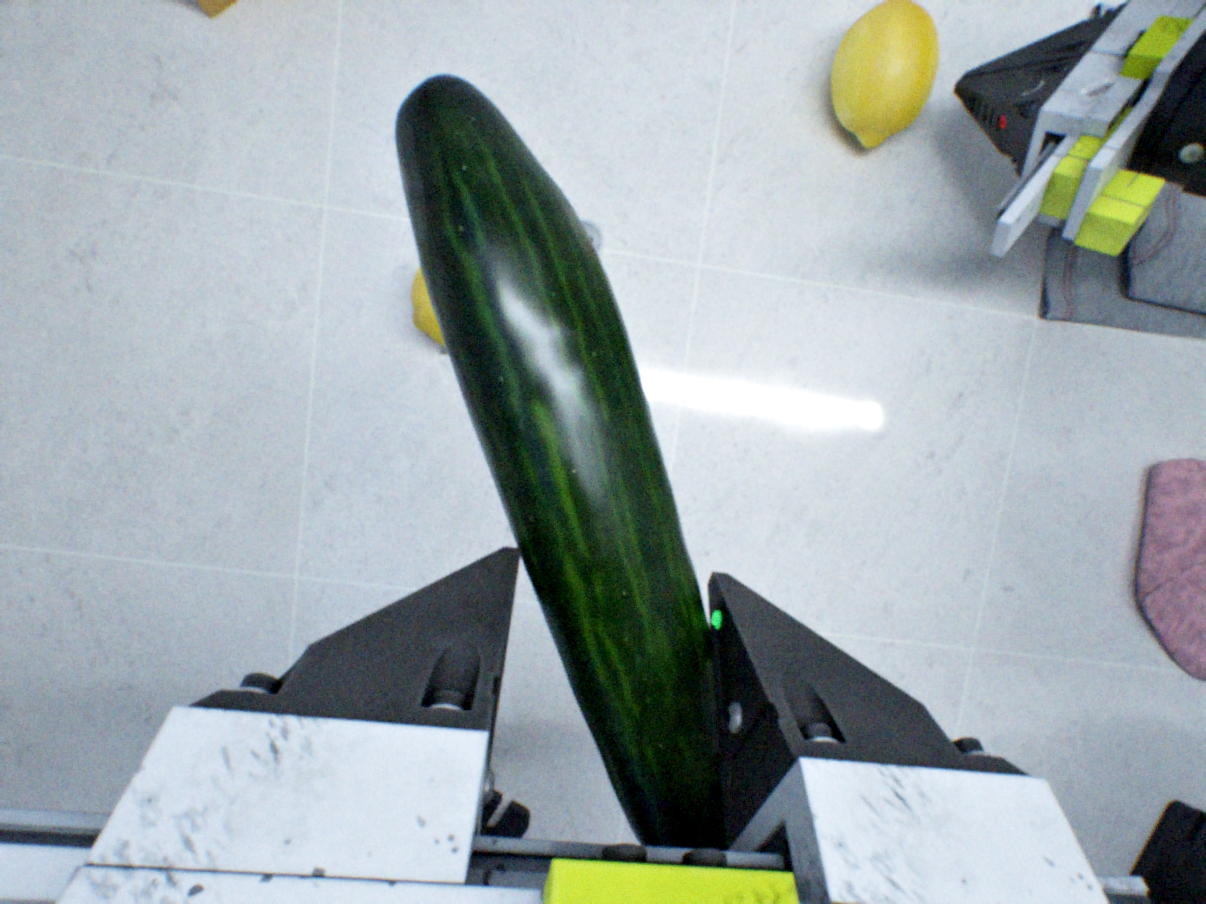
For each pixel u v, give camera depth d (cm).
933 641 46.5
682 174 41.5
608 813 46.2
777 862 10.2
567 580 13.3
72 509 41.2
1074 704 47.9
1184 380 45.6
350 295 40.9
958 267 43.5
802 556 45.0
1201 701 48.6
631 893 7.0
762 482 44.2
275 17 38.8
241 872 7.5
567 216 12.7
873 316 43.4
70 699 42.6
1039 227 43.6
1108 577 46.9
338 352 41.3
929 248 43.2
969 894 8.8
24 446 40.6
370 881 7.6
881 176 42.4
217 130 39.3
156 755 8.2
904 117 38.1
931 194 42.8
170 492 41.5
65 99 38.5
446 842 8.1
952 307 43.8
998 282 43.8
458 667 11.1
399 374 41.7
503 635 11.9
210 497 41.7
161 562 42.0
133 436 41.0
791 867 9.9
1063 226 43.4
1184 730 48.8
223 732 8.6
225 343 40.7
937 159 42.5
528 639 44.3
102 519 41.4
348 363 41.4
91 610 42.0
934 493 45.2
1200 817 49.1
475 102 12.6
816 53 41.2
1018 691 47.4
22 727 42.6
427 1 39.3
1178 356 45.3
